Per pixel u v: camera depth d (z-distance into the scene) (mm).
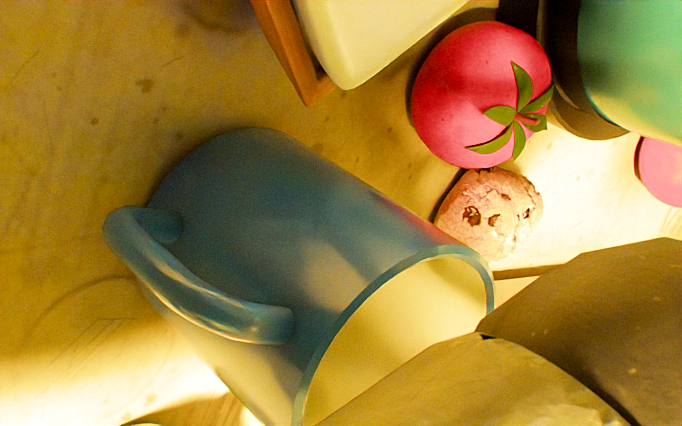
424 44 357
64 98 266
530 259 491
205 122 304
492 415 57
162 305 297
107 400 334
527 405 57
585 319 63
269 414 258
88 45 263
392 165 378
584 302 64
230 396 379
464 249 264
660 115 361
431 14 278
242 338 235
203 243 277
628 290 64
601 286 65
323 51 258
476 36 337
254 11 291
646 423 56
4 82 252
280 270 257
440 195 410
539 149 446
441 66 337
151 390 346
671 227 593
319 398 310
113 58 270
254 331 235
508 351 63
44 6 249
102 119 278
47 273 291
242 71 304
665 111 356
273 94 318
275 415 255
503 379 60
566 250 513
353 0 278
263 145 299
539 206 408
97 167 284
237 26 294
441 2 279
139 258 241
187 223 284
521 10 364
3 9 242
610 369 59
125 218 254
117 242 248
